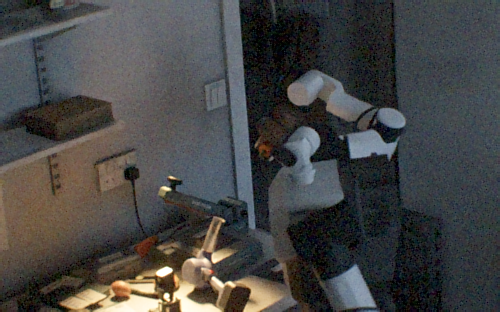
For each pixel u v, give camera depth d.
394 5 4.477
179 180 3.526
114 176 3.648
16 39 3.035
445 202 4.532
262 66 5.234
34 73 3.380
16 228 3.451
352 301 2.632
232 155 4.000
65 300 3.372
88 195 3.613
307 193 2.778
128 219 3.746
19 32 3.062
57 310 3.366
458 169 4.436
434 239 4.556
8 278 3.468
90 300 3.363
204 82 3.847
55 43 3.408
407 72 4.474
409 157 4.597
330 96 3.341
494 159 4.298
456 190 4.474
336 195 2.747
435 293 4.712
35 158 3.158
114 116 3.619
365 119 3.247
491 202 4.368
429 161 4.529
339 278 2.624
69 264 3.618
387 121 3.177
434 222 4.544
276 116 3.367
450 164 4.457
